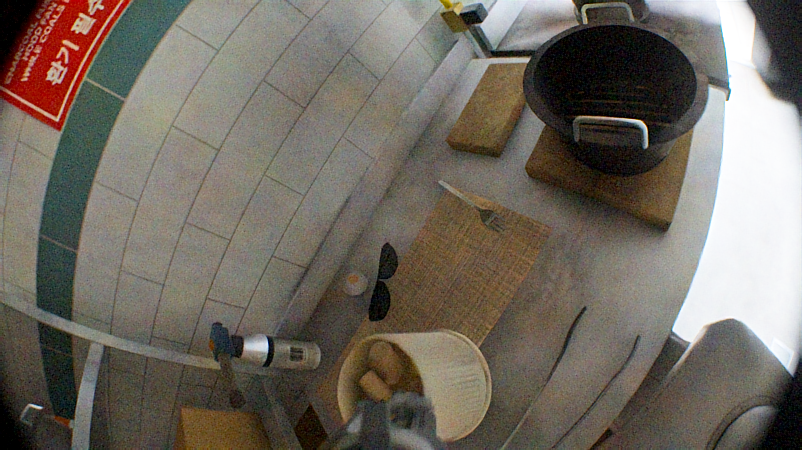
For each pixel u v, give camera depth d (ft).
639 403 0.920
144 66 0.867
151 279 1.324
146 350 1.235
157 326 1.433
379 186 1.959
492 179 1.441
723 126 0.577
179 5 0.816
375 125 1.864
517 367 1.008
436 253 1.513
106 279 1.112
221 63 1.125
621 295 0.824
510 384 0.996
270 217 1.698
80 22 0.475
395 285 1.624
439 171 1.732
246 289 1.786
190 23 0.909
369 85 1.699
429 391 0.744
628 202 0.829
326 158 1.762
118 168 0.991
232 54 1.136
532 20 1.759
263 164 1.531
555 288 1.028
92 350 0.892
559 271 1.041
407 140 1.928
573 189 1.075
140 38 0.776
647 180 0.785
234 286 1.720
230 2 0.972
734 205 1.701
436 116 1.959
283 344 1.651
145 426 1.533
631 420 0.682
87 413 0.592
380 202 2.014
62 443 0.449
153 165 1.124
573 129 0.701
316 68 1.451
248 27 1.108
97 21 0.548
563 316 0.962
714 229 1.908
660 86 0.705
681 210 0.717
